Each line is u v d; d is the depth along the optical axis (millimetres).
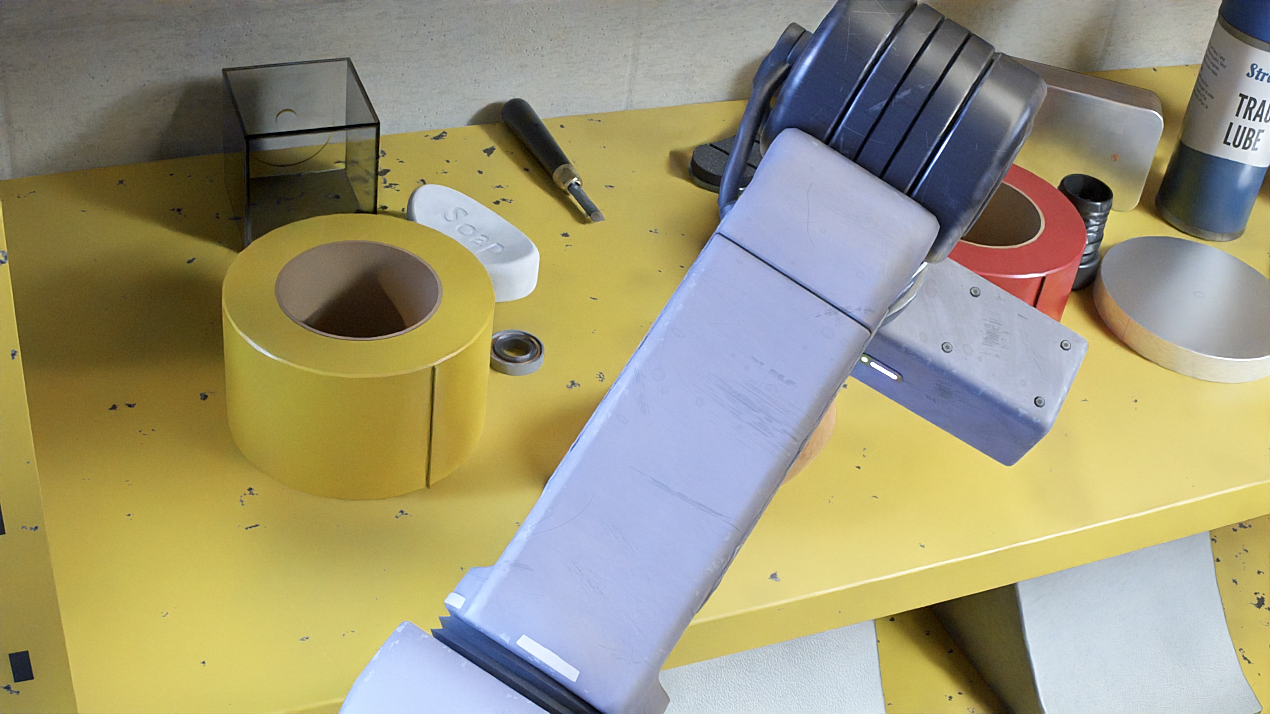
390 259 792
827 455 824
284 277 763
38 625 565
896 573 762
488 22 1003
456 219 902
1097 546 820
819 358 451
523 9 1007
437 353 727
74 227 895
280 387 719
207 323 843
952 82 472
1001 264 846
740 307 453
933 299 587
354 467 741
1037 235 874
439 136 1020
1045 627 1176
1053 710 1163
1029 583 1173
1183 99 1210
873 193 473
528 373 843
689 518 438
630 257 941
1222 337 925
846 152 481
